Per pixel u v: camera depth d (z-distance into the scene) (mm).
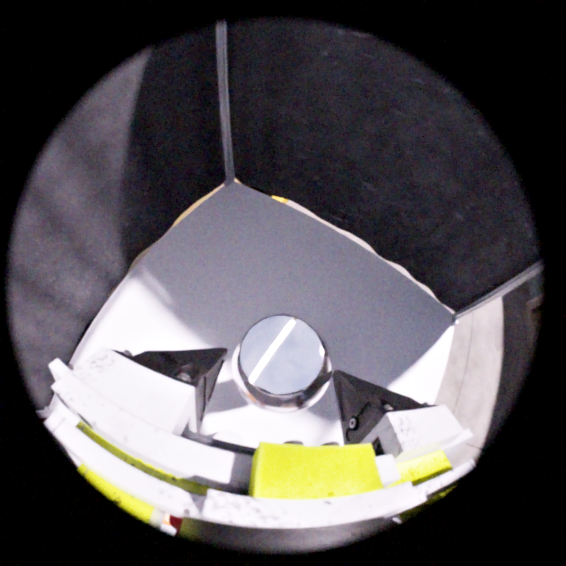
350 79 211
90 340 369
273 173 531
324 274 495
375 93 210
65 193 193
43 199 150
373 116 255
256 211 576
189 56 191
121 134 227
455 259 361
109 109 163
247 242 524
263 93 323
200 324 423
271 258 506
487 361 1151
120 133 223
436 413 54
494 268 270
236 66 268
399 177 333
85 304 353
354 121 290
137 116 231
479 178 191
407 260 492
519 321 1373
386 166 330
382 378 386
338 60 183
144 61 139
